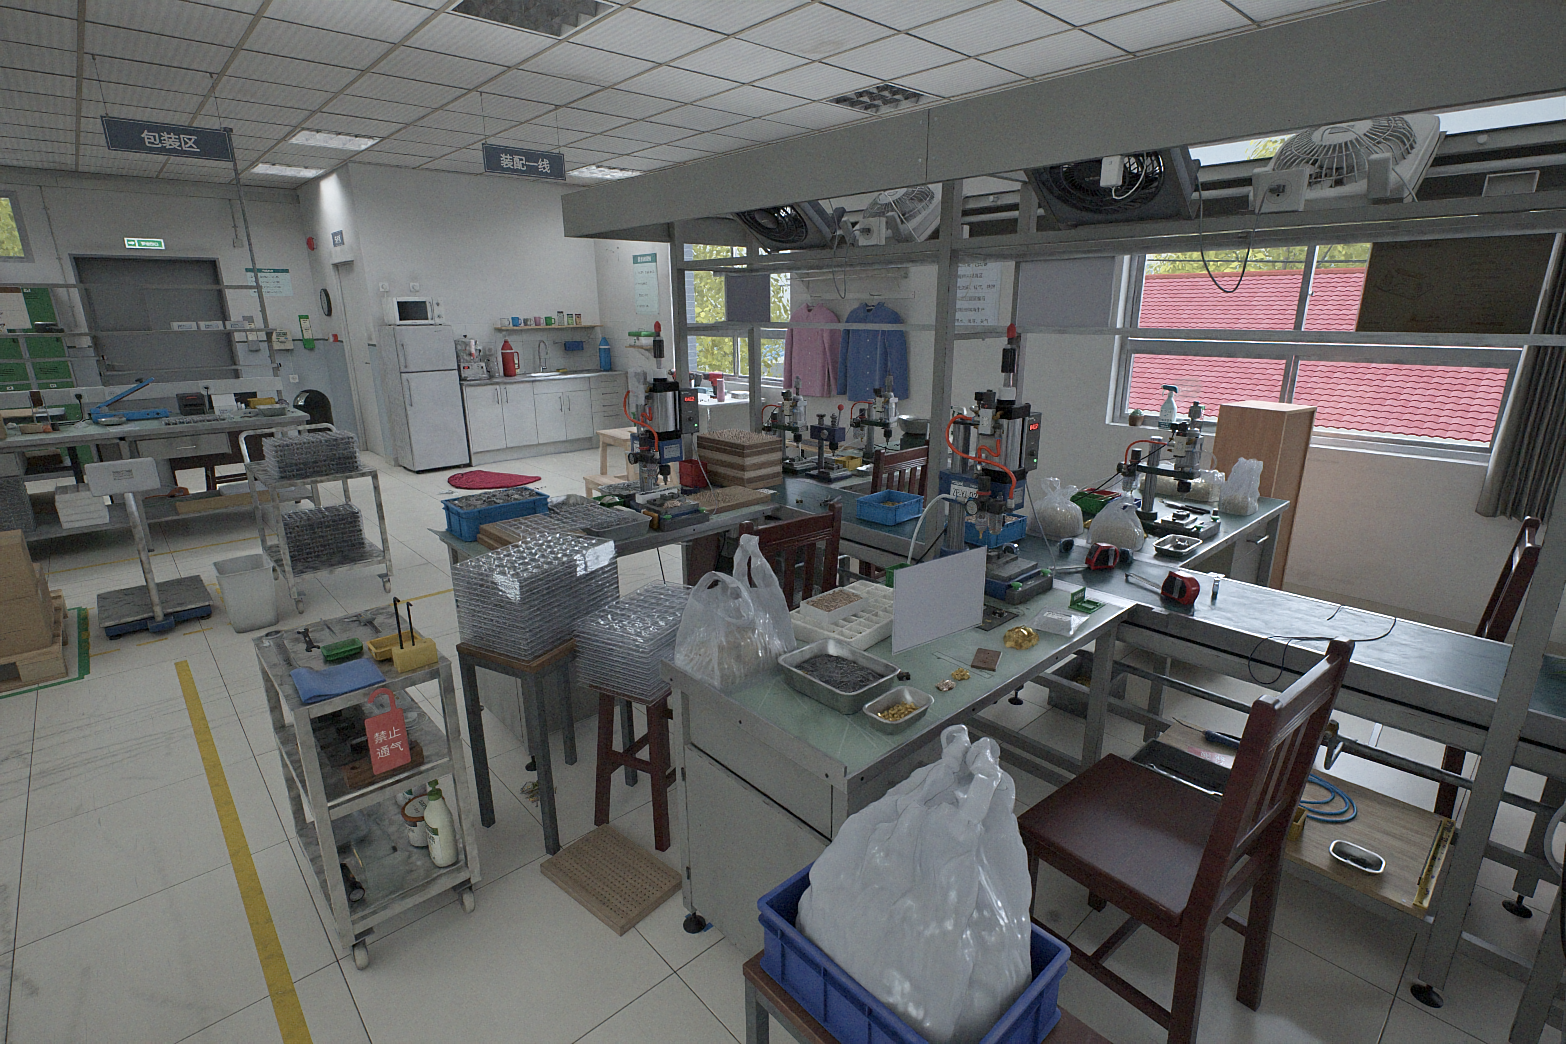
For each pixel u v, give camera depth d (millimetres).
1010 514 2724
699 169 2301
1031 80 4520
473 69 4218
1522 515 3257
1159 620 2059
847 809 1379
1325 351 3806
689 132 5805
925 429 3993
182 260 8011
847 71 4315
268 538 5306
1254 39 1220
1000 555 2211
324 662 1811
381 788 1762
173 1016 1723
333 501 6309
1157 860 1552
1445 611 3581
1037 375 4890
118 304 5176
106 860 2213
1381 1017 1697
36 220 7117
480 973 1828
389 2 3290
